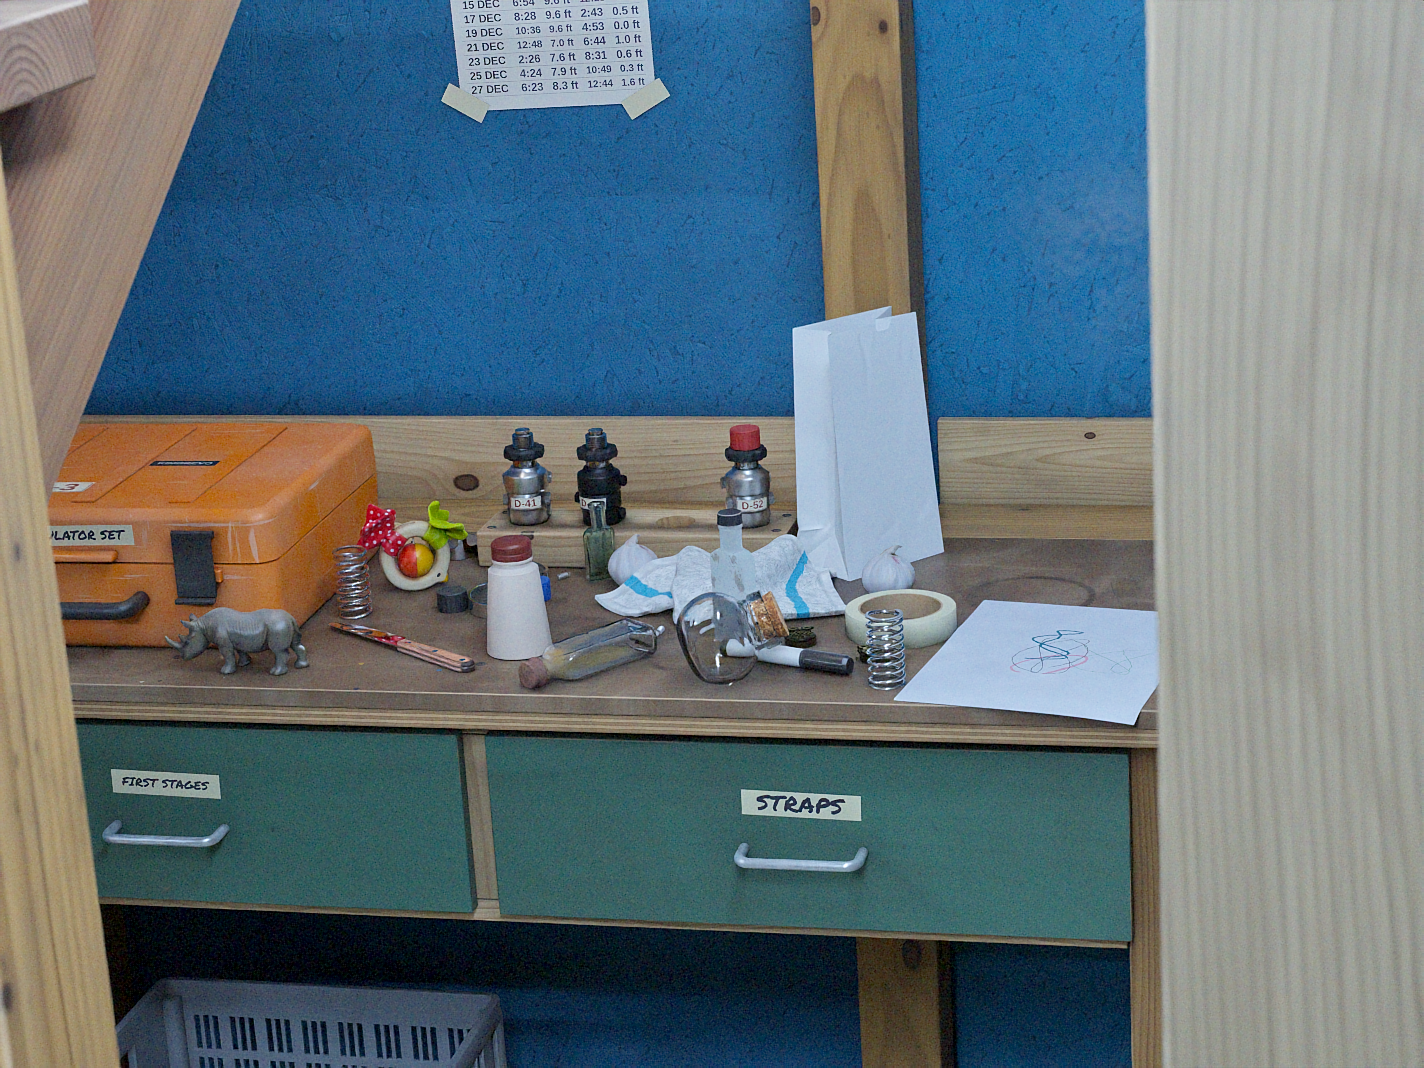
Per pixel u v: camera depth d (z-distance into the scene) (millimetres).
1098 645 2704
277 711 2735
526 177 3187
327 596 2953
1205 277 876
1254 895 931
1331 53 848
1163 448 895
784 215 3135
